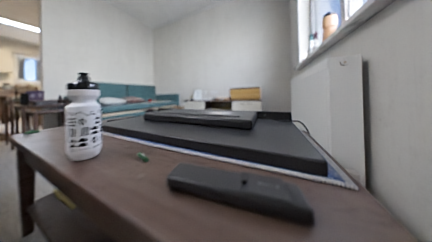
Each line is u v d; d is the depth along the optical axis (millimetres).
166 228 153
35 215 534
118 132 522
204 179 204
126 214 173
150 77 4033
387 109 501
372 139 577
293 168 251
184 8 3240
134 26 3587
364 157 577
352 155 594
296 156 249
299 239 138
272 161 267
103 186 228
